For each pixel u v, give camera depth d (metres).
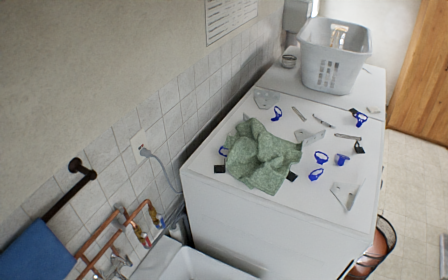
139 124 0.873
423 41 2.435
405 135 3.189
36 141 0.539
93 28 0.590
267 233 0.988
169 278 1.140
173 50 0.912
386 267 1.911
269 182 0.930
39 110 0.526
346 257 0.869
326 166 1.003
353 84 1.367
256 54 1.654
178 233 1.238
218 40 1.174
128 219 0.882
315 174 0.973
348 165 1.006
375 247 1.685
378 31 3.018
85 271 0.728
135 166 0.917
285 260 1.055
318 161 1.006
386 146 3.025
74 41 0.555
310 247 0.924
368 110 1.291
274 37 1.879
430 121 2.887
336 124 1.201
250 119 1.131
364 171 0.981
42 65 0.500
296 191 0.915
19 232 0.539
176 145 1.130
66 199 0.575
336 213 0.842
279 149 1.033
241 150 1.010
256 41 1.588
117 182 0.850
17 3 0.399
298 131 1.151
